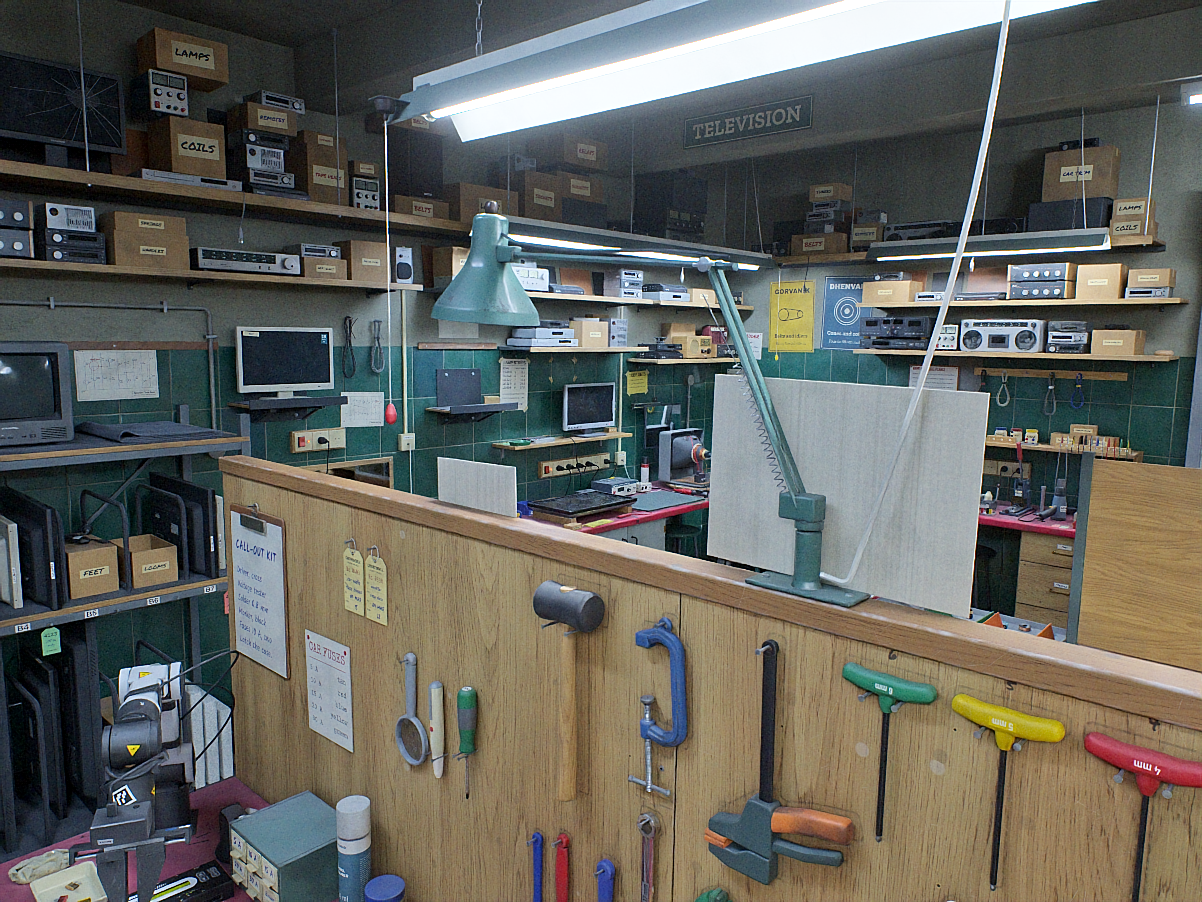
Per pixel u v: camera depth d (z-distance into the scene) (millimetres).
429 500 1329
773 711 882
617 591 1036
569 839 1134
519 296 1152
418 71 3258
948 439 792
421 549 1306
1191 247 4427
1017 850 742
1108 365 4728
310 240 3924
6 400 2721
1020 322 4769
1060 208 4536
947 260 5242
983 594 5294
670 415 5915
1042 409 4975
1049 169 4576
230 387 3717
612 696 1058
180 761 1608
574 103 1451
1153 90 3369
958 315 5251
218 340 3659
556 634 1117
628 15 1230
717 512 976
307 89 3723
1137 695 664
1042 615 4542
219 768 3346
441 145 4105
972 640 747
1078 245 4284
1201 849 649
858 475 855
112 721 3147
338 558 1476
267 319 3810
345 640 1484
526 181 4419
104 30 3230
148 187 3057
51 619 2760
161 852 1202
